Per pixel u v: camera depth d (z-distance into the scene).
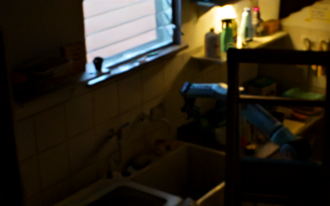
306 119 4.424
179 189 4.141
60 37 3.244
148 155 3.876
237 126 3.117
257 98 2.982
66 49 3.159
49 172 3.353
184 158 4.119
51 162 3.350
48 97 2.981
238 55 2.904
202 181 4.138
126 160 3.834
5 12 2.950
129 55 3.804
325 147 2.900
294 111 4.561
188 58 4.135
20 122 3.135
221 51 4.210
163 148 3.948
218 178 4.053
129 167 3.839
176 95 4.108
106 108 3.607
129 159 3.855
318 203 3.197
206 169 4.089
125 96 3.717
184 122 4.236
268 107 4.519
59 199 3.449
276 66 4.761
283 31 4.622
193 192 4.172
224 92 3.571
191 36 4.126
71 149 3.449
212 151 4.020
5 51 2.757
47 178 3.349
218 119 4.313
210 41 4.067
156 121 3.994
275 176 3.286
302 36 4.558
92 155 3.589
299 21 4.555
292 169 3.239
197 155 4.099
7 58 2.773
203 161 4.084
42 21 3.132
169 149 4.021
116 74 3.576
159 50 3.951
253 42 4.389
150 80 3.870
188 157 4.134
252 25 4.372
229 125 2.981
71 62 3.197
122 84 3.676
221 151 4.018
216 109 4.320
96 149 3.606
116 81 3.631
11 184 3.007
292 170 3.242
